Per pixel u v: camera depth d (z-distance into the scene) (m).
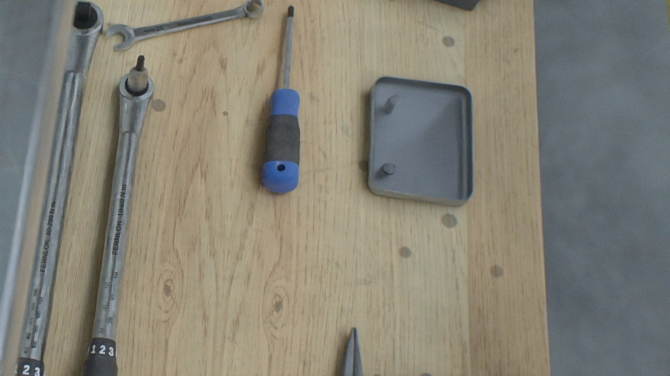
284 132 1.004
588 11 2.164
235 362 0.943
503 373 0.942
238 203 1.005
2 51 0.189
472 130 1.021
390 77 1.044
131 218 0.998
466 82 1.061
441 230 0.996
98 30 1.060
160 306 0.963
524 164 1.025
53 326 0.954
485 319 0.962
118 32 1.077
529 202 1.009
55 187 0.979
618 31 2.145
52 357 0.943
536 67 2.110
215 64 1.067
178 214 1.000
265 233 0.993
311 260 0.983
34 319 0.925
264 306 0.964
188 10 1.092
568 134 2.051
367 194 1.010
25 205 0.177
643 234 1.970
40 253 0.951
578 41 2.135
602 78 2.101
